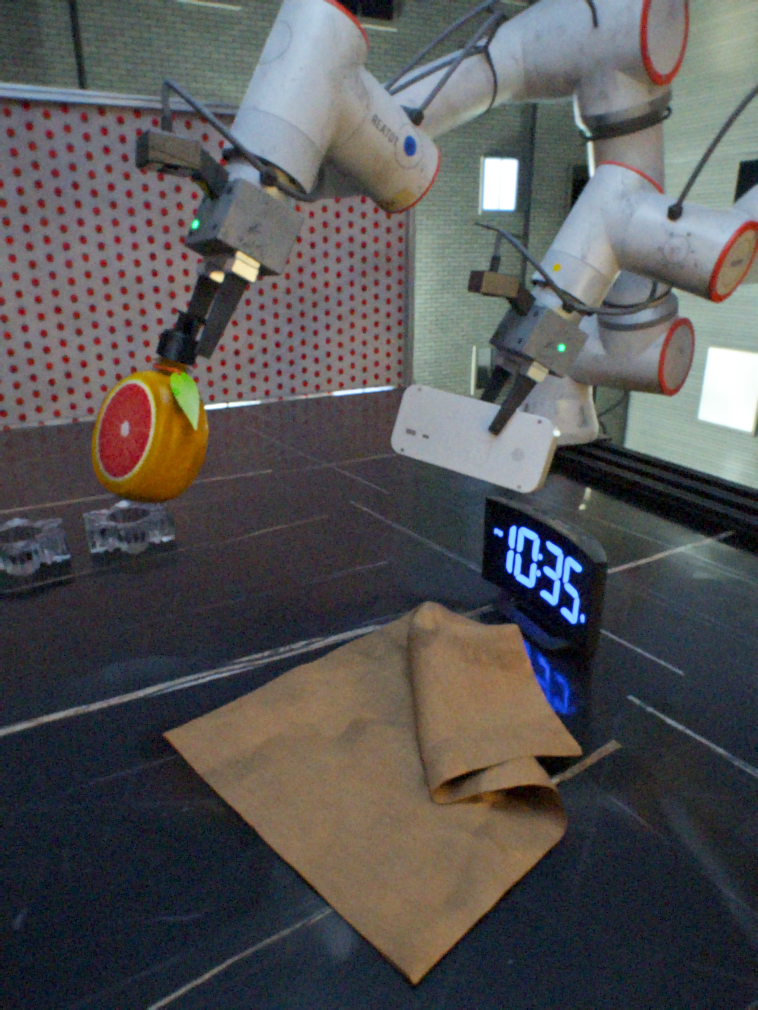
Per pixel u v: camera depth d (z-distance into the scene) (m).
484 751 0.463
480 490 1.022
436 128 0.814
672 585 0.734
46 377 1.394
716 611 0.682
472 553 0.813
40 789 0.463
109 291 1.399
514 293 0.735
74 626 0.661
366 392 1.708
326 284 1.606
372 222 1.610
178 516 0.929
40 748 0.500
